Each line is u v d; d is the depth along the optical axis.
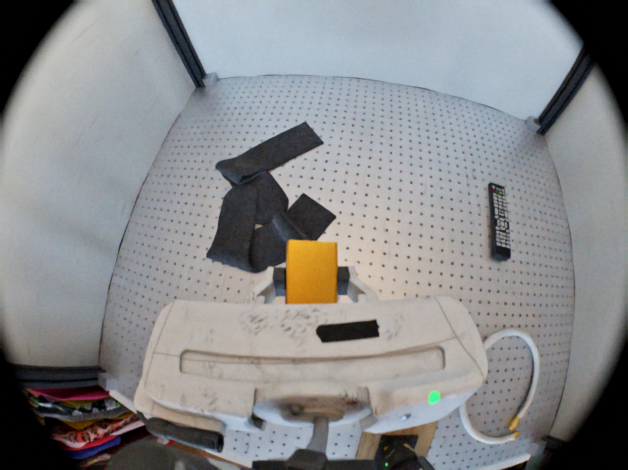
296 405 0.093
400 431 0.359
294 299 0.175
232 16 0.494
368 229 0.511
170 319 0.133
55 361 0.297
